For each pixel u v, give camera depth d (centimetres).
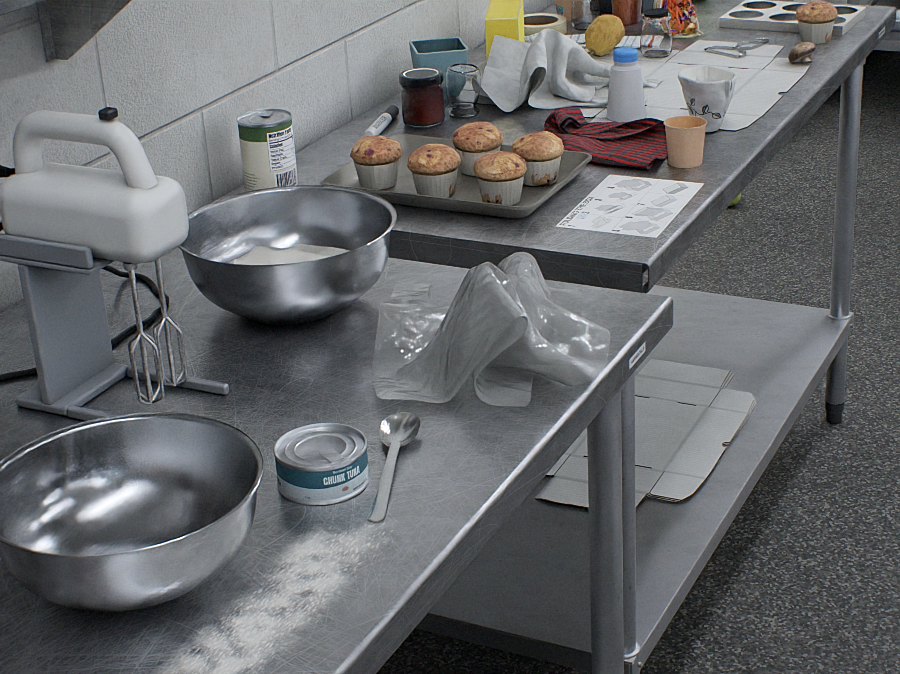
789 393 302.8
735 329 330.0
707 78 245.6
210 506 142.9
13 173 176.5
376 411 163.5
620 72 247.8
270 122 223.4
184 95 221.0
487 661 272.9
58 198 155.9
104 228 154.3
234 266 175.1
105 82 205.4
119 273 198.0
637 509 267.6
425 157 219.6
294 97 246.6
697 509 266.6
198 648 127.6
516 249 205.9
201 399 168.1
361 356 175.6
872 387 357.4
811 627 276.8
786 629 276.7
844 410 348.2
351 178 231.2
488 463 152.5
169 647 128.0
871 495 315.5
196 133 224.9
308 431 152.5
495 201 217.7
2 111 189.2
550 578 250.2
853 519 307.8
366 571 136.6
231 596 134.2
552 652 235.5
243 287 176.4
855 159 317.5
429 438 157.6
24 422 165.4
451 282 193.3
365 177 226.4
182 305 191.2
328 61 254.1
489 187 216.7
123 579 125.3
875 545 299.1
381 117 253.7
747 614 281.3
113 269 196.3
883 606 281.3
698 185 222.7
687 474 276.1
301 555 139.3
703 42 291.5
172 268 202.3
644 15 281.8
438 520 143.5
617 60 247.9
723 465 279.4
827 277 414.8
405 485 149.5
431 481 149.9
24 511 139.4
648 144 239.7
